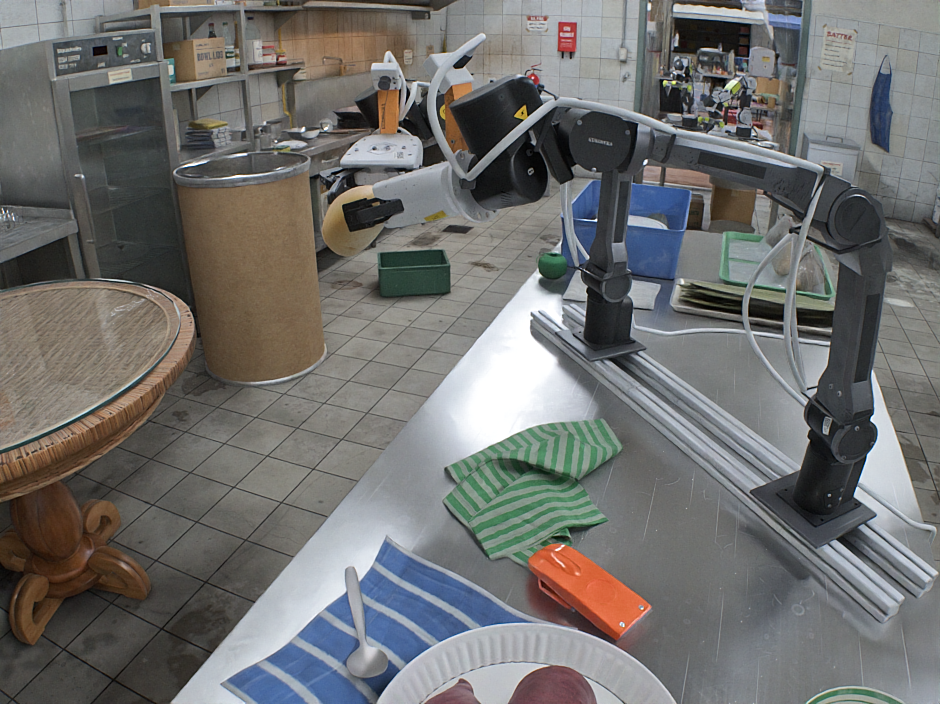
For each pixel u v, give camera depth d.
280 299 2.690
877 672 0.592
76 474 2.208
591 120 0.545
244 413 2.606
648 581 0.743
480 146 0.557
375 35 5.176
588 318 1.213
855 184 5.616
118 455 2.325
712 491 0.890
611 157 0.560
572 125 0.550
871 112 5.227
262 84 3.999
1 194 2.467
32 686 1.393
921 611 0.658
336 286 3.857
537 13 6.063
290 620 0.693
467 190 0.613
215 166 2.637
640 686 0.585
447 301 3.642
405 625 0.690
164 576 1.792
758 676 0.609
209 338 2.770
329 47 4.606
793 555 0.766
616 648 0.611
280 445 2.410
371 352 3.091
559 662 0.634
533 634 0.640
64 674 1.443
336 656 0.650
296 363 2.851
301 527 2.010
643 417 1.062
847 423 0.696
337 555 0.788
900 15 4.817
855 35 5.058
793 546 0.781
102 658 1.506
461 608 0.712
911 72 4.986
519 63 6.344
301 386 2.804
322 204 4.120
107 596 1.703
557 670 0.503
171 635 1.599
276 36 4.020
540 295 1.541
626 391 1.097
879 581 0.673
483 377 1.190
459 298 3.681
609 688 0.607
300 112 4.328
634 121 0.565
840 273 0.671
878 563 0.733
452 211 0.607
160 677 1.474
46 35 2.484
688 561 0.770
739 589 0.723
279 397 2.721
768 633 0.660
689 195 1.905
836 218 0.584
